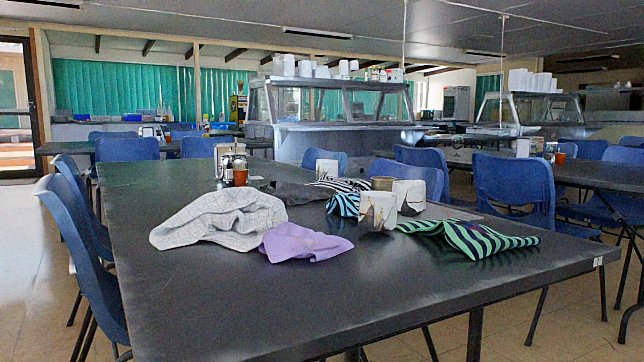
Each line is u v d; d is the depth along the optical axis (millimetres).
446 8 5154
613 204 2548
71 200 1243
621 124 7922
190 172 1853
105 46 7957
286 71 4036
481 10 5236
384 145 4522
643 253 3080
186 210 916
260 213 938
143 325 513
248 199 960
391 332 550
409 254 785
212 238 835
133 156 3133
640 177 1828
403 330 594
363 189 1408
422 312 572
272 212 944
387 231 940
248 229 851
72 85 7813
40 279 2498
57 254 2940
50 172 6457
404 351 1771
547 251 810
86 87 7929
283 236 775
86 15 5707
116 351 1039
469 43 7617
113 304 1197
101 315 966
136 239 863
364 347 1799
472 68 10712
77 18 5894
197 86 7357
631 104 14091
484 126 6099
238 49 8379
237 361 442
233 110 9011
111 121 7722
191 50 8269
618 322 2039
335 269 705
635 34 6654
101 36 7223
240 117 8837
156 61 8539
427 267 719
